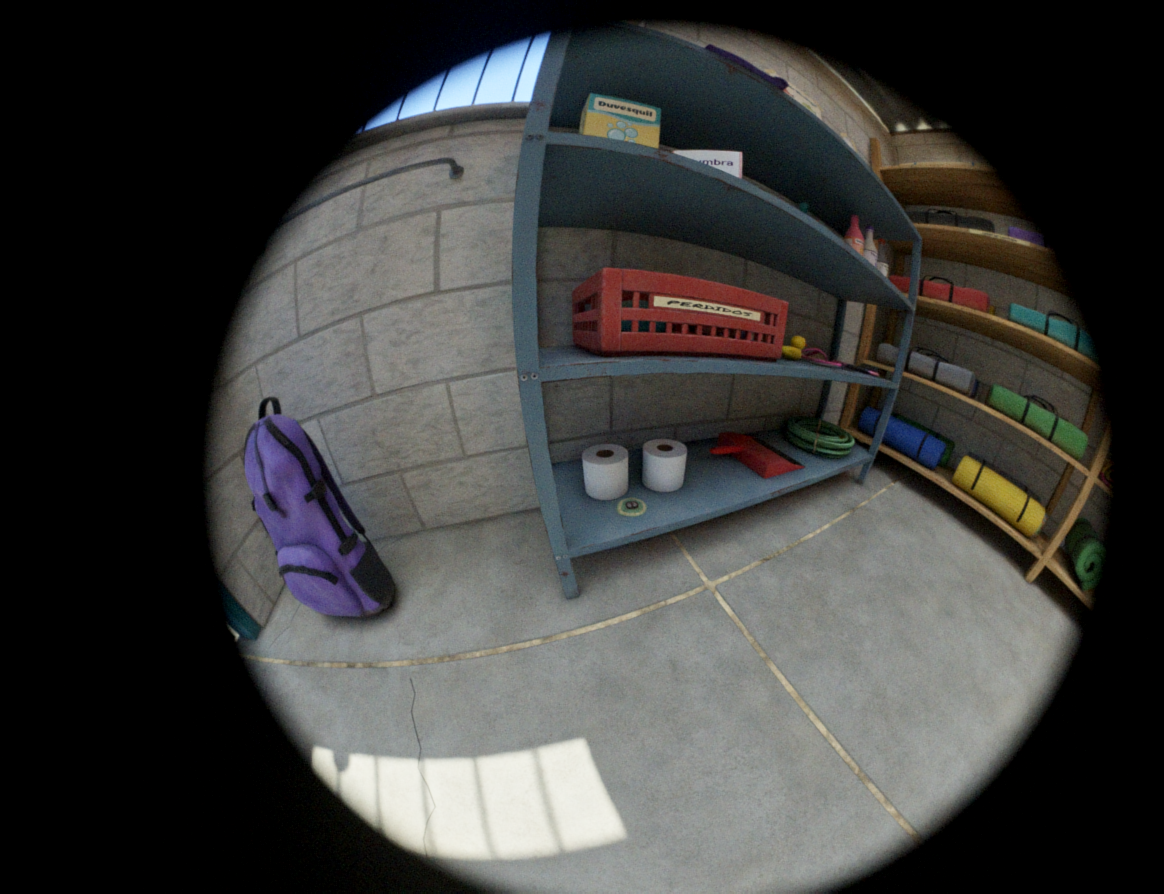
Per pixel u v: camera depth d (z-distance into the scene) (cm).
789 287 82.5
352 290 29.7
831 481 109.3
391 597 42.6
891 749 22.5
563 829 16.5
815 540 76.6
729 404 98.1
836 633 48.6
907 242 76.0
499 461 71.2
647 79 16.4
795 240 45.1
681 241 60.1
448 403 57.1
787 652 46.3
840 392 127.9
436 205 30.5
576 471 75.1
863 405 147.5
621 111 20.5
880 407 143.2
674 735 32.9
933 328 95.0
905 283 81.1
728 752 29.8
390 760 15.5
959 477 80.2
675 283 37.0
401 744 19.4
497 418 65.3
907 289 81.7
